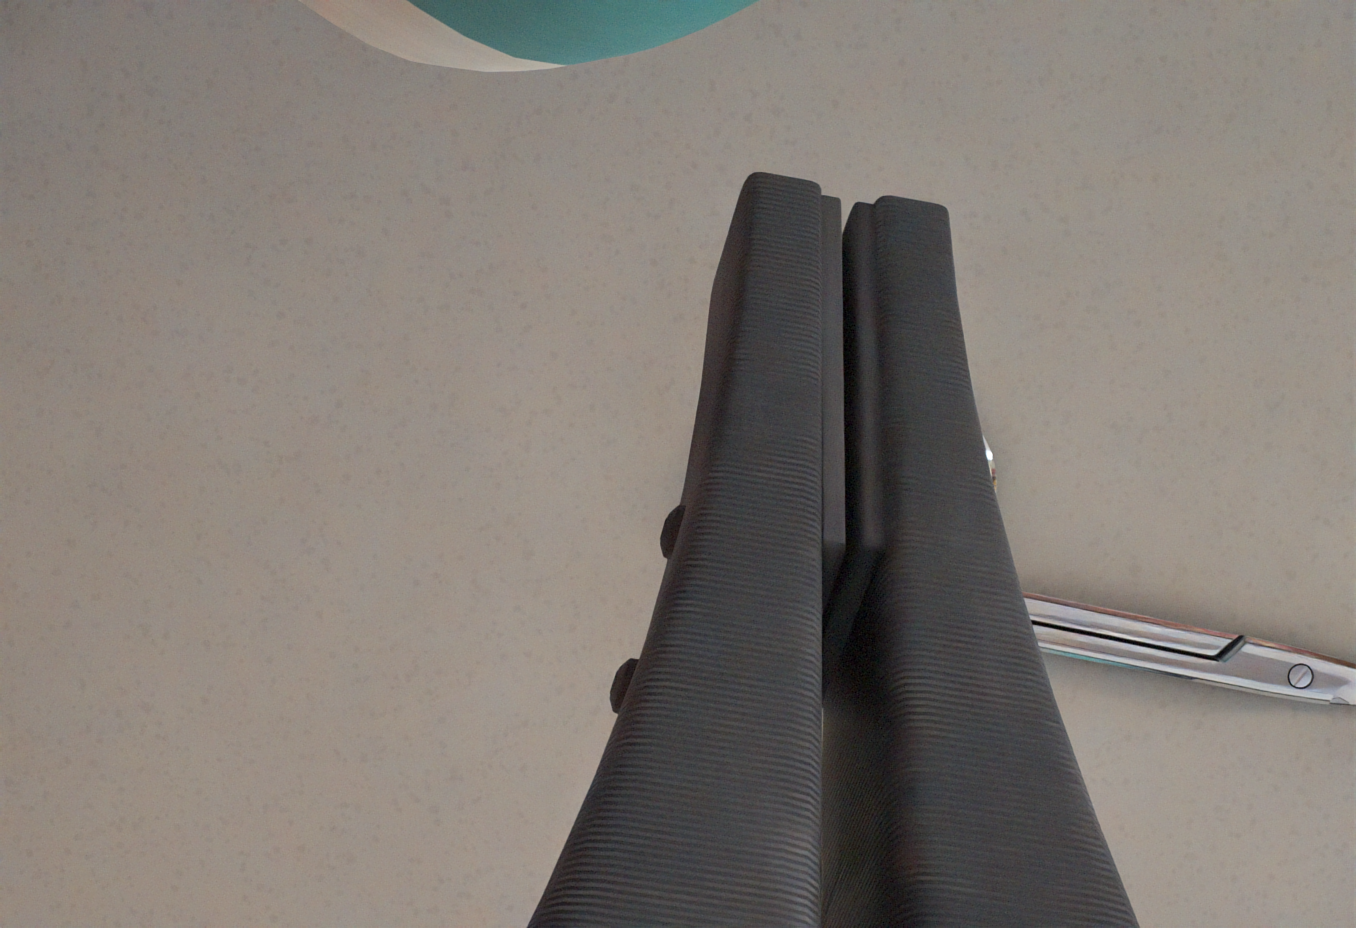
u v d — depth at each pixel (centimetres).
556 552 40.3
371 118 39.5
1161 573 40.7
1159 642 40.4
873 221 14.4
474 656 40.5
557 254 39.8
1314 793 41.2
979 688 12.3
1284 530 40.7
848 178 39.8
